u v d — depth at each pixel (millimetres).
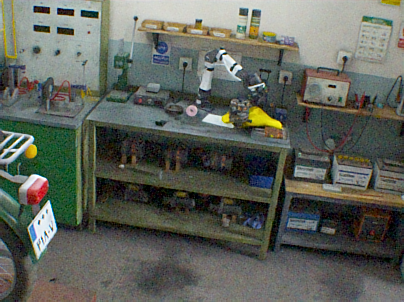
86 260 3157
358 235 3449
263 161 3501
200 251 3381
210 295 2980
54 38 3347
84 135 3219
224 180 3307
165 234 3524
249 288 3073
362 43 3244
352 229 3595
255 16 3143
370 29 3198
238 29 3198
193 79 3514
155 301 2881
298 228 3491
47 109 3127
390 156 3555
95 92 3475
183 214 3490
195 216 3489
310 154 3287
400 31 3174
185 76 3512
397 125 3451
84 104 3328
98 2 3206
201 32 3187
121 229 3521
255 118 3110
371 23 3181
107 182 3796
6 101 3159
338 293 3094
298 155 3247
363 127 3492
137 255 3268
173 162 3347
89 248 3277
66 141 3077
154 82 3561
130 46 3472
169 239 3473
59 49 3376
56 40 3352
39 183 1643
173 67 3496
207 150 3728
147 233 3511
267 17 3269
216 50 3182
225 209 3456
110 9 3382
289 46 3163
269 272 3239
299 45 3317
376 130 3488
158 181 3203
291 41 3188
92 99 3438
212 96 3535
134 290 2949
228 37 3178
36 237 1655
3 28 3305
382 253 3348
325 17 3216
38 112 3107
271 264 3321
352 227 3621
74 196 3241
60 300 2117
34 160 3168
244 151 3692
